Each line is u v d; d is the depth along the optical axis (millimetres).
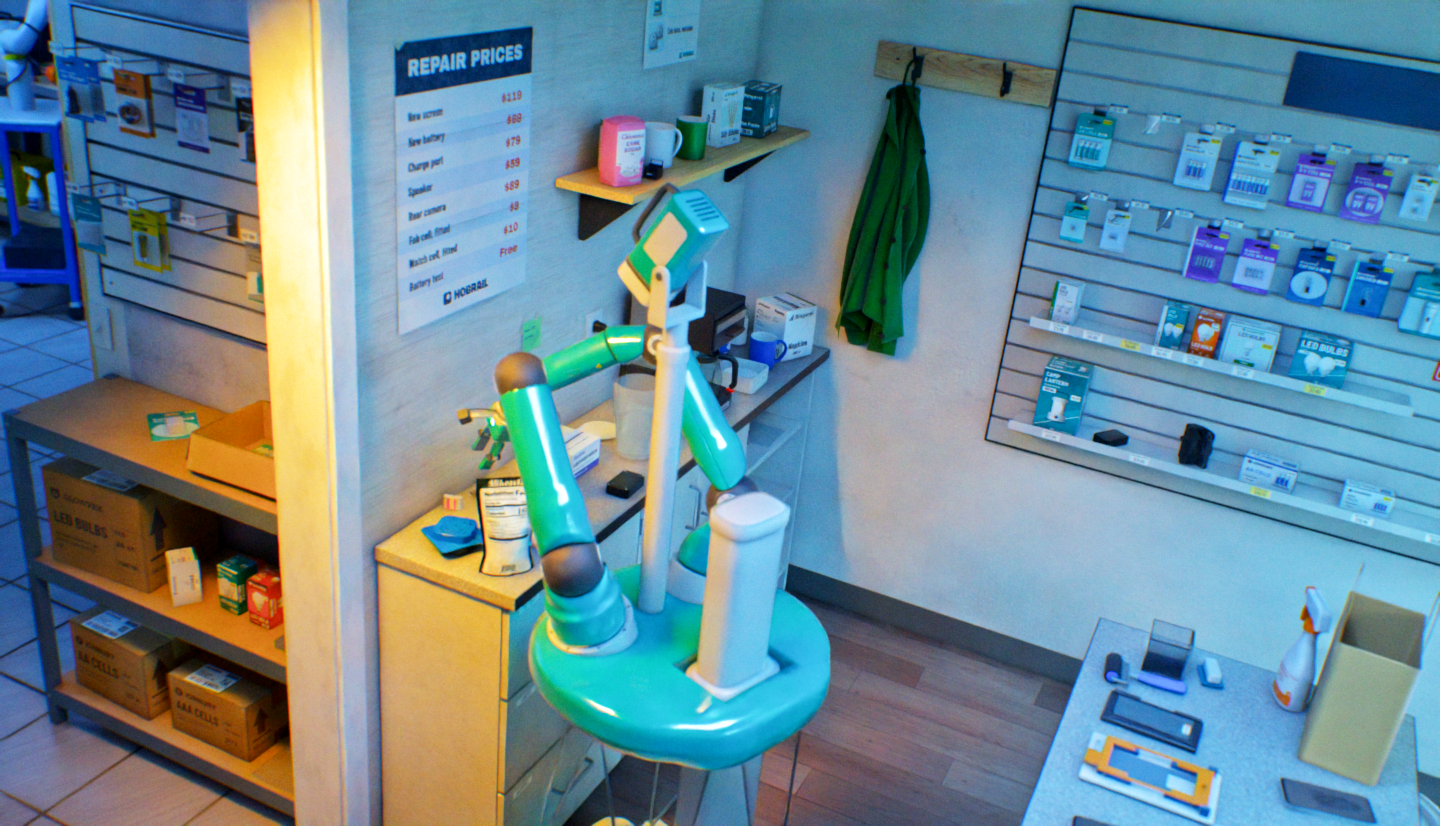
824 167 3652
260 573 2878
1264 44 3050
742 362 3559
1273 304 3247
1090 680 2349
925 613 4028
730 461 2370
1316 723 2159
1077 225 3356
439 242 2469
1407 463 3244
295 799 2750
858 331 3714
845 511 4025
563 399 3106
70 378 5086
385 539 2574
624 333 2392
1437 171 2989
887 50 3438
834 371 3868
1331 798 2096
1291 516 3416
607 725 2072
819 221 3717
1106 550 3696
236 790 3100
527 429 2103
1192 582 3619
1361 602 2262
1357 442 3278
